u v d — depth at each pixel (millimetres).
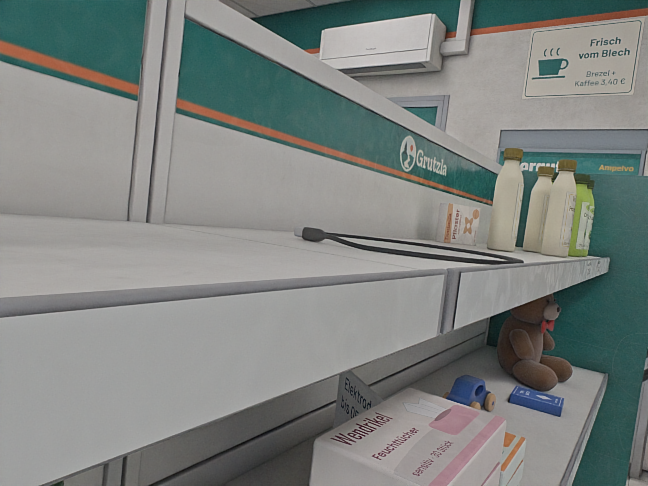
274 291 145
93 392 100
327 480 349
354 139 700
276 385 151
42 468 94
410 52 3211
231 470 573
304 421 689
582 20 2829
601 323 1271
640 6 2669
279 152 570
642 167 2633
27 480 91
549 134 2928
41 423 92
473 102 3183
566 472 686
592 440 1278
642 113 2655
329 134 647
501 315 1415
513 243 804
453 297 282
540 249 958
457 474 331
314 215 644
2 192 337
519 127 3017
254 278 169
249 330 138
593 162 2766
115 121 398
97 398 101
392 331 217
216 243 296
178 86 443
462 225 931
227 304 129
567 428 858
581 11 2833
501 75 3085
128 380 107
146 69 411
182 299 118
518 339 1068
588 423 887
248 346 138
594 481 1274
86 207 387
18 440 89
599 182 1280
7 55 328
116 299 103
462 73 3228
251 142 530
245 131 519
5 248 171
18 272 130
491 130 3114
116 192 407
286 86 564
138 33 404
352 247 421
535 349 1097
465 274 292
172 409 118
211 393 128
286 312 151
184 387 120
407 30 3225
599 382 1175
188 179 466
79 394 98
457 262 385
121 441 107
